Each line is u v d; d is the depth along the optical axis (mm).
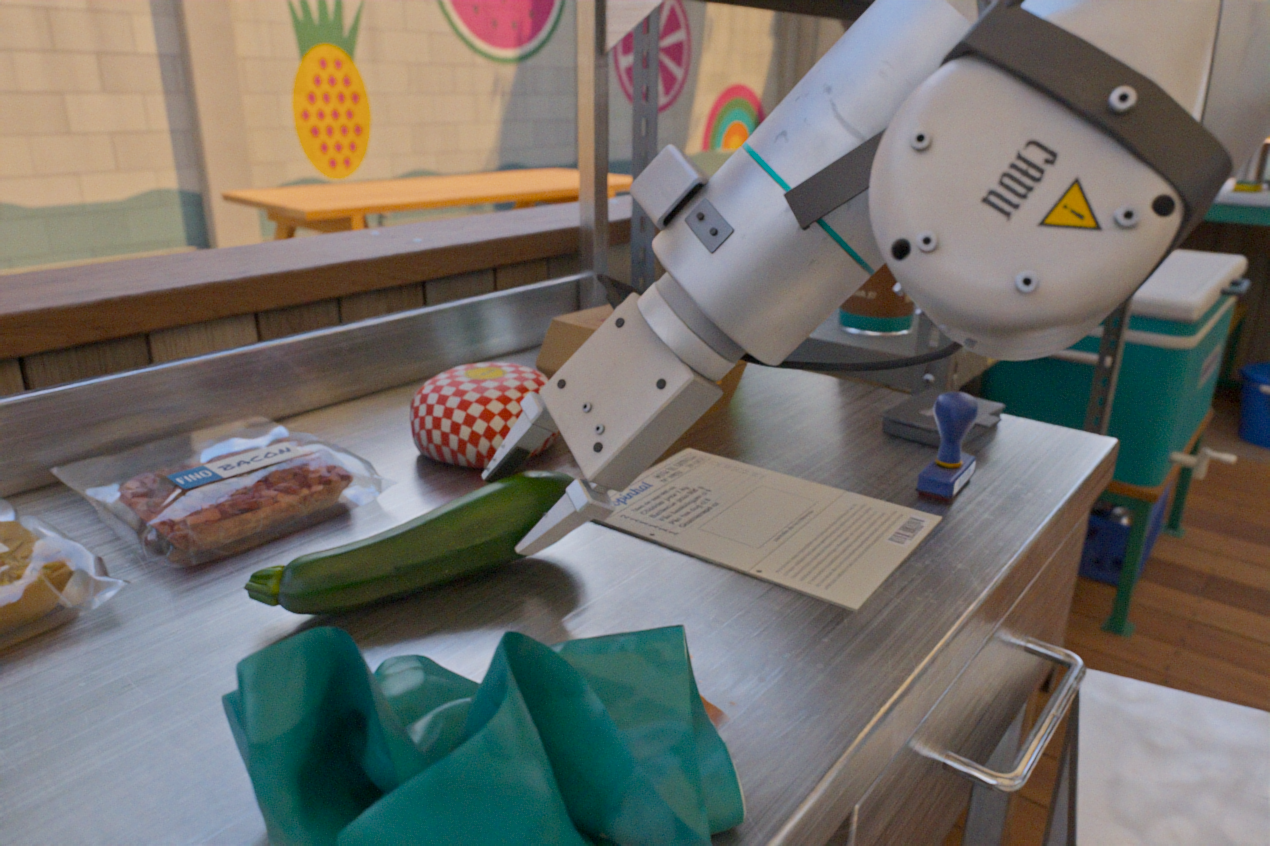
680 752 375
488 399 689
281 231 3707
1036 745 563
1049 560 673
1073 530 720
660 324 485
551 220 1149
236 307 798
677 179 484
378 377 875
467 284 1024
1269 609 2182
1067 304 291
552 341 810
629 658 407
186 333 788
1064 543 701
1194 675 1931
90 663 465
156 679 453
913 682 461
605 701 396
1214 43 287
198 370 734
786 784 390
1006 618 601
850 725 427
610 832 332
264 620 504
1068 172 288
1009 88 294
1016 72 289
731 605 524
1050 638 746
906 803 508
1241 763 679
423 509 638
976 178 298
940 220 303
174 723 422
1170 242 287
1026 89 292
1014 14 292
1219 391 3680
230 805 375
